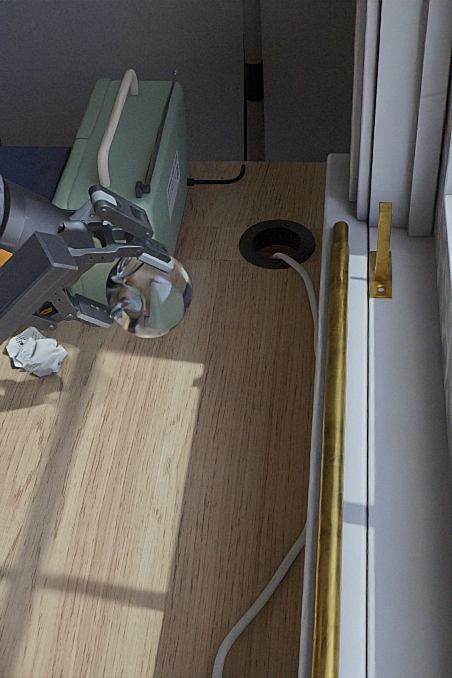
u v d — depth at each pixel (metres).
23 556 0.841
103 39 1.603
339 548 0.626
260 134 1.480
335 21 1.539
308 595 0.619
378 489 0.673
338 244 0.834
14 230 0.715
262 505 0.864
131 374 0.985
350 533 0.649
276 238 1.146
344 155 0.952
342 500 0.654
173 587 0.812
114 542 0.846
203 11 1.551
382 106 0.787
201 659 0.765
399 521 0.653
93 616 0.797
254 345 1.004
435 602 0.610
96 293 1.033
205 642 0.775
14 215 0.714
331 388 0.720
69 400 0.965
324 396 0.723
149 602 0.803
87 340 1.023
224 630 0.782
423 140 0.791
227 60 1.606
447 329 0.721
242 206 1.169
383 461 0.689
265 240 1.144
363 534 0.649
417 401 0.726
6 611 0.805
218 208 1.169
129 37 1.596
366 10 0.742
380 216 0.774
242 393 0.959
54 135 1.744
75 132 1.735
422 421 0.713
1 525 0.865
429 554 0.634
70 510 0.872
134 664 0.766
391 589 0.618
